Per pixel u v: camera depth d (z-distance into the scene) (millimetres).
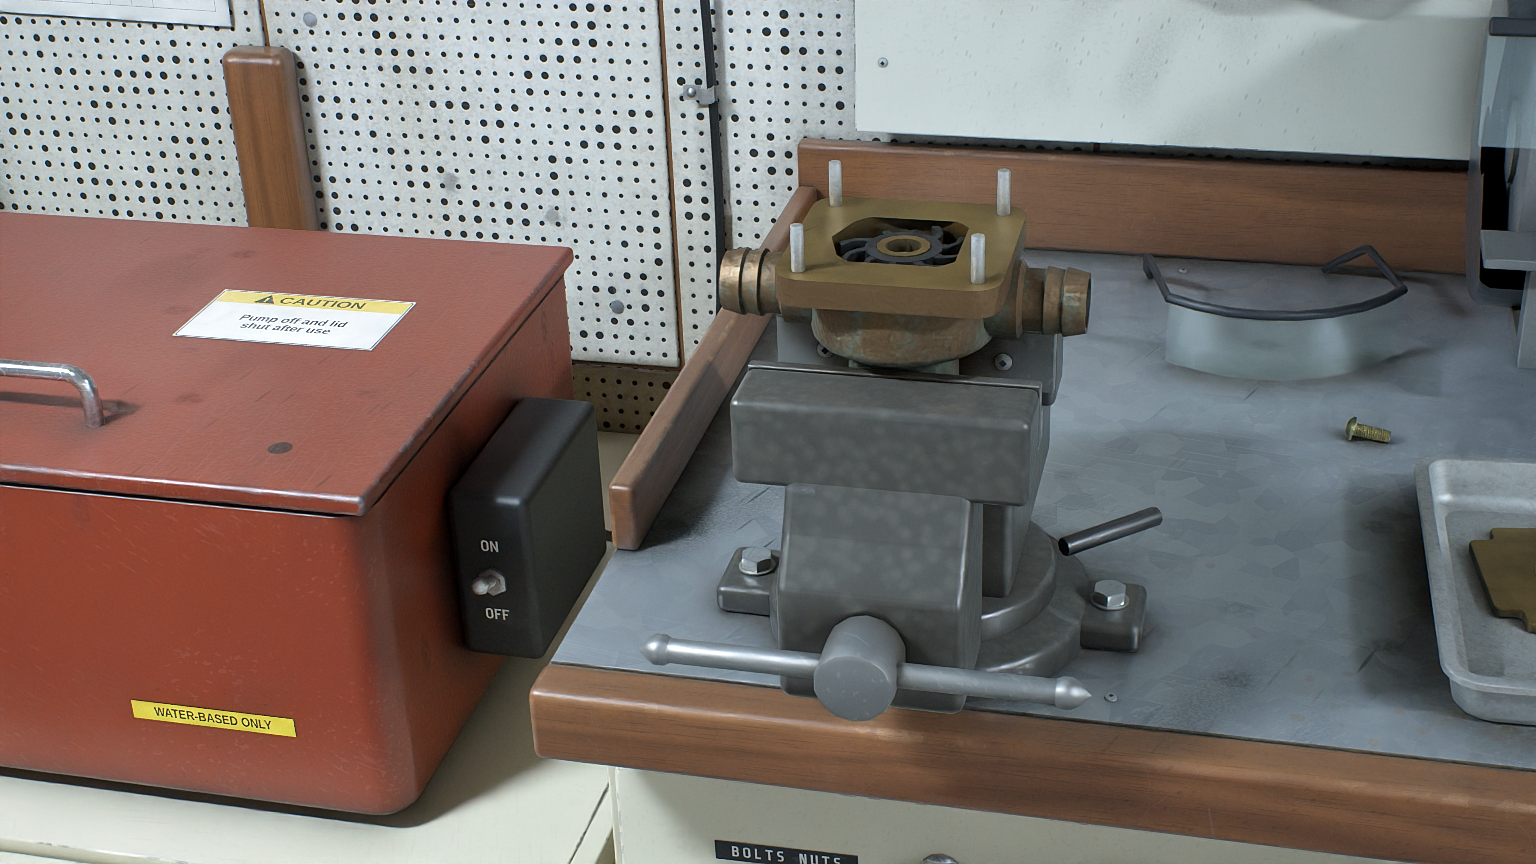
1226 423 1197
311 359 1216
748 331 1287
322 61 1523
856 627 848
